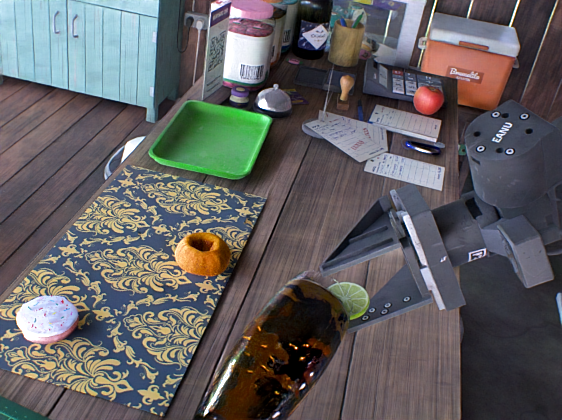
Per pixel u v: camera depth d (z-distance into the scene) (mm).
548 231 540
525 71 3179
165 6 3138
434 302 994
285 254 1047
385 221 630
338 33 1744
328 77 1659
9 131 3128
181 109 1384
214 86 1484
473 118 2941
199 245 1002
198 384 805
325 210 1169
